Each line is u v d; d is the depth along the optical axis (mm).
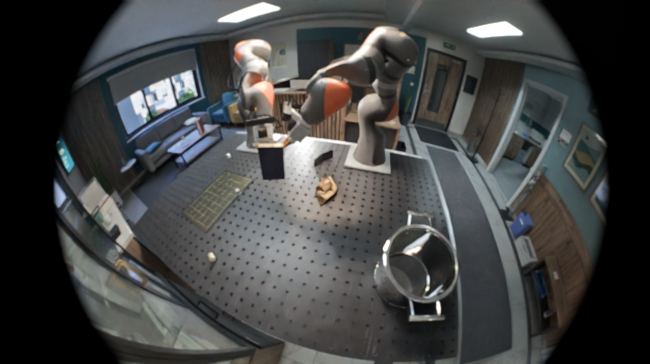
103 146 1184
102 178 1150
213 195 869
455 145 3420
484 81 2568
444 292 349
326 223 779
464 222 1748
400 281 553
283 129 2695
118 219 562
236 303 466
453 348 316
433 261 541
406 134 3600
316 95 532
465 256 1399
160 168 2503
